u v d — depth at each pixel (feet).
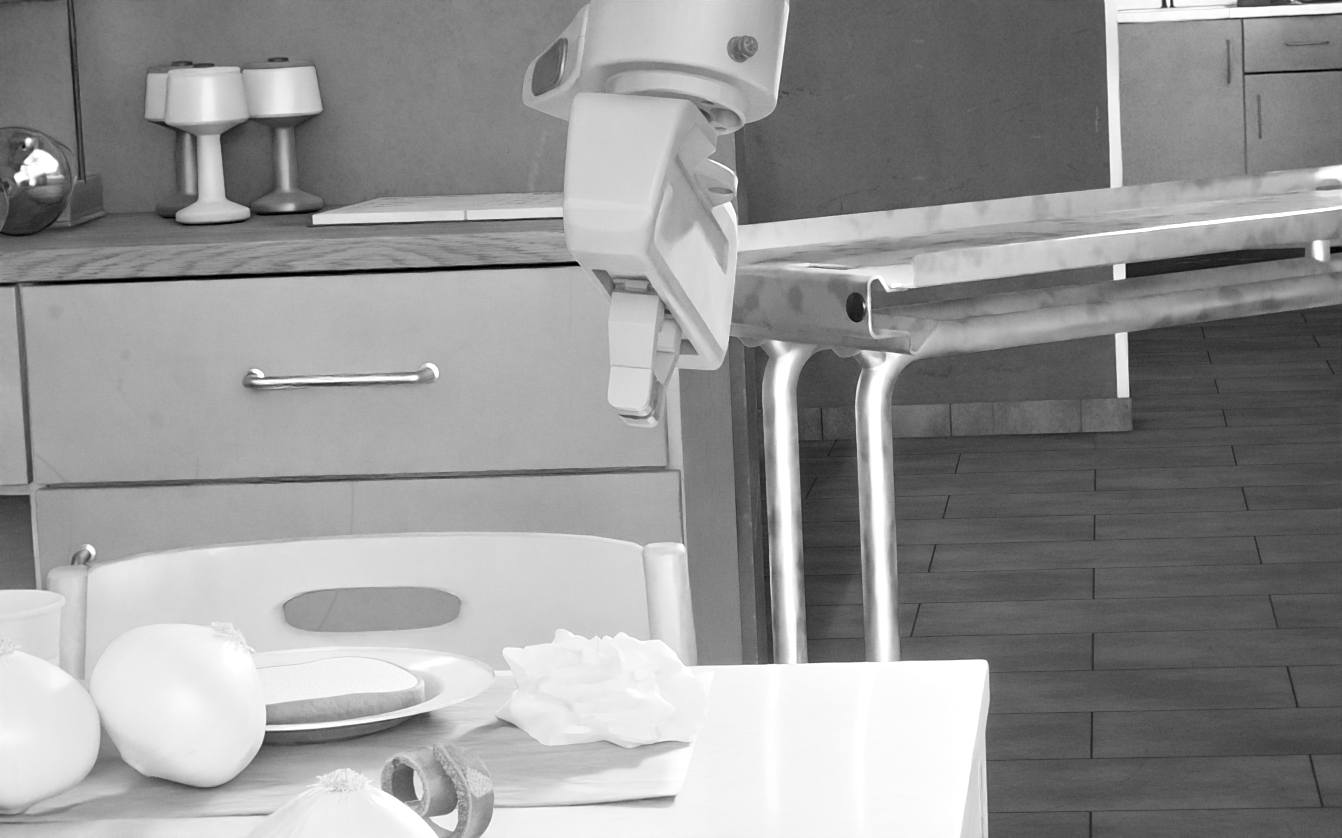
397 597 10.517
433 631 7.323
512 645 7.288
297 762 5.736
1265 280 9.450
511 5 11.705
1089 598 20.064
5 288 10.538
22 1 11.873
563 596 7.265
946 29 26.530
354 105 11.812
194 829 5.324
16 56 11.928
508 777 5.562
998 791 15.627
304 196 11.485
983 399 26.860
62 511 10.606
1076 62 26.447
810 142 26.762
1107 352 26.702
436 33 11.747
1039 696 17.540
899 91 26.632
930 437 26.879
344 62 11.797
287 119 11.416
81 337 10.529
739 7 5.033
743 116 5.101
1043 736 16.659
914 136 26.663
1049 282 26.685
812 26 26.647
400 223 10.800
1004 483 24.440
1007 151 26.595
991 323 8.447
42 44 11.912
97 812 5.458
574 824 5.244
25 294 10.532
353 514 10.500
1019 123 26.557
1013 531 22.448
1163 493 23.681
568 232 4.770
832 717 5.889
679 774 5.523
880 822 5.170
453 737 5.863
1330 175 10.118
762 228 8.982
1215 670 17.958
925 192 26.708
